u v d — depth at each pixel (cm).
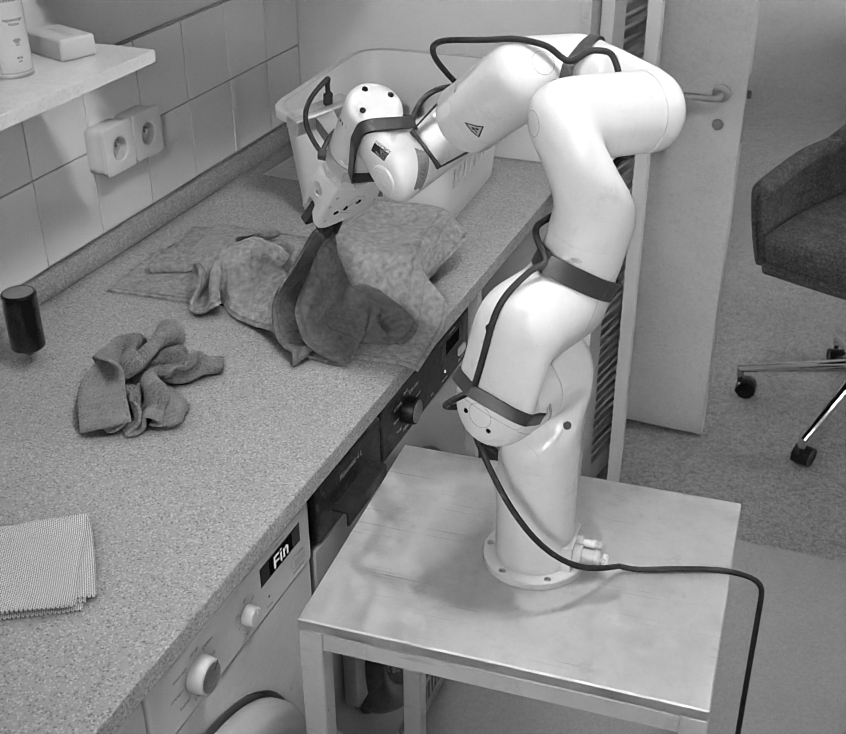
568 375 126.9
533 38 120.6
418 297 182.5
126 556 133.6
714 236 288.0
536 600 137.6
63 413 160.5
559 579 139.3
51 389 166.1
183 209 222.9
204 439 154.6
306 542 157.1
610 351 287.2
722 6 262.4
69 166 190.6
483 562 143.7
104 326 182.8
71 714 112.9
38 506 142.0
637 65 120.9
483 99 124.4
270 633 152.6
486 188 233.3
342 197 157.8
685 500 154.5
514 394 119.6
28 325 167.8
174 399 161.1
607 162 111.1
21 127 178.5
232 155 237.9
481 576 141.4
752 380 332.9
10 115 138.8
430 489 157.0
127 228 207.3
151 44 205.3
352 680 179.3
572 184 112.0
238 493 144.0
